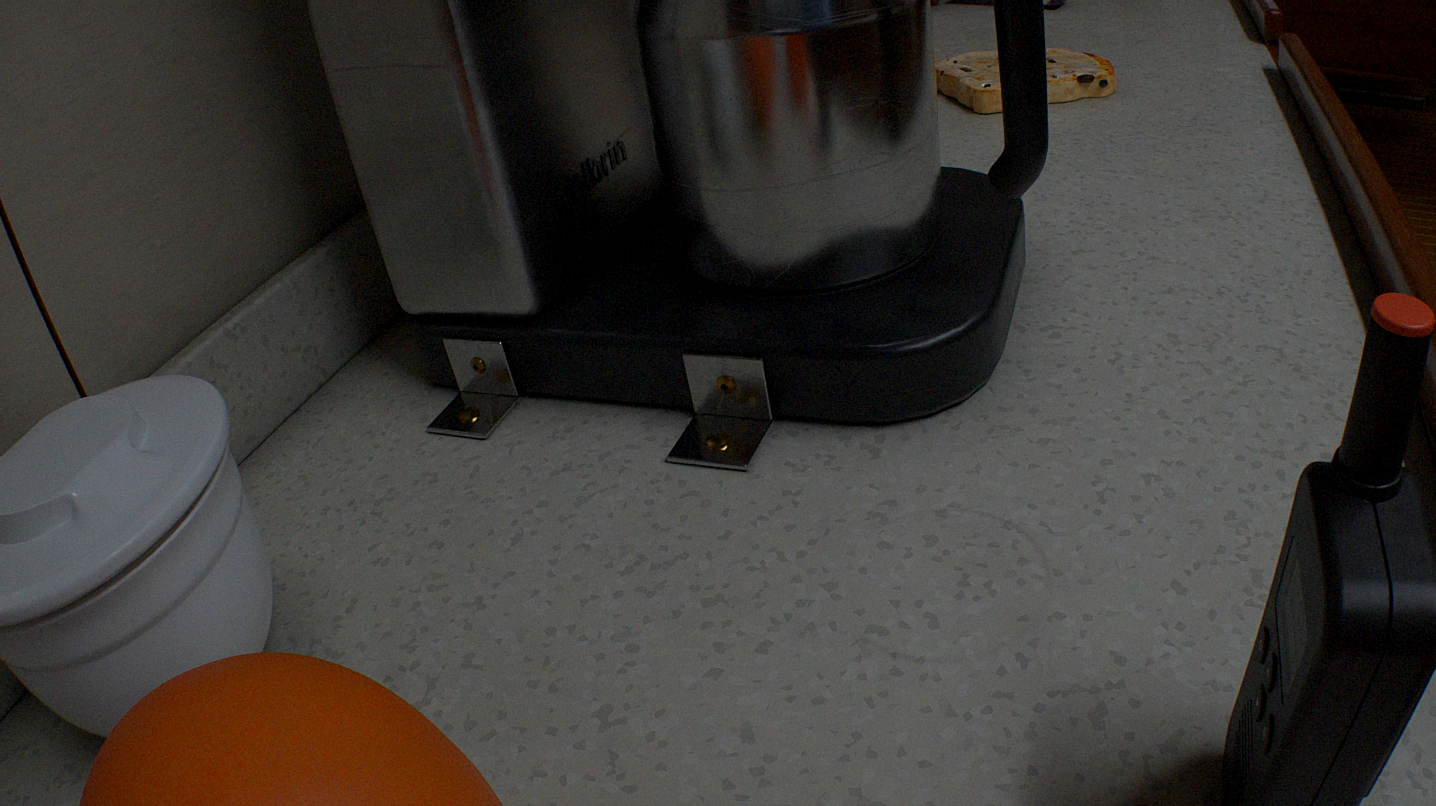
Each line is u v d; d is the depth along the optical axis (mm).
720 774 247
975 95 623
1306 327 368
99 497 228
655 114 370
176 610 242
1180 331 381
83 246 335
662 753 256
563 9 386
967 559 298
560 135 396
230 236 412
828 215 358
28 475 235
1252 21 788
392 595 325
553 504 355
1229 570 271
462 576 329
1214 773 216
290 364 438
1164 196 489
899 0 328
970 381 359
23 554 218
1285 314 379
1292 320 374
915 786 234
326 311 457
